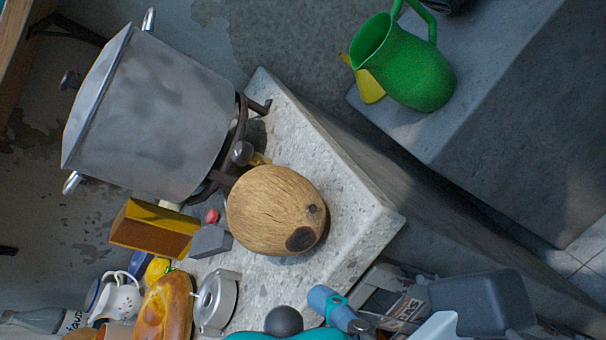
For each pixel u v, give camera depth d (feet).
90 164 1.658
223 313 1.690
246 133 2.475
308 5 2.716
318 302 0.747
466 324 0.366
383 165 2.418
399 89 2.122
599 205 3.028
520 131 2.304
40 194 2.785
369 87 2.719
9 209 2.771
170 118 1.658
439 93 2.159
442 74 2.101
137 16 2.411
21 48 1.874
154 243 2.350
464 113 2.117
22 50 1.912
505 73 2.035
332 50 2.944
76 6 2.285
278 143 2.046
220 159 2.076
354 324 0.644
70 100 2.532
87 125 1.517
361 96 2.851
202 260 2.248
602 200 3.002
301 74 2.961
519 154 2.409
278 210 1.265
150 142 1.645
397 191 1.891
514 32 2.054
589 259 3.100
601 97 2.377
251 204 1.296
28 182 2.715
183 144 1.707
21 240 2.919
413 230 1.527
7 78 1.893
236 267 1.886
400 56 1.986
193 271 2.290
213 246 2.042
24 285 3.124
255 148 2.267
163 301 2.177
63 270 3.167
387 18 2.043
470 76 2.180
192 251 2.250
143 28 1.961
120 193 2.982
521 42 1.997
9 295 3.129
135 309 2.729
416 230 1.533
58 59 2.392
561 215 2.939
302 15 2.738
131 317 2.891
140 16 2.417
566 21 1.988
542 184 2.653
